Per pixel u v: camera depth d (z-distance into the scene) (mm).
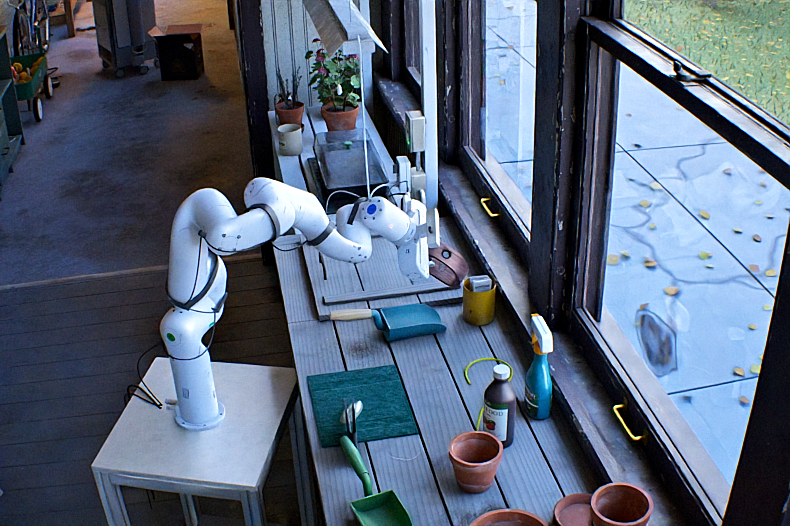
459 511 1836
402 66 3954
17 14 6785
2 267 4615
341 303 2505
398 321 2422
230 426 2253
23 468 3256
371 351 2339
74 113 6638
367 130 3809
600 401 2025
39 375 3773
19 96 6301
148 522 3016
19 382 3731
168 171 5578
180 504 3094
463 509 1841
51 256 4695
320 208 2093
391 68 3960
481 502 1855
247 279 4408
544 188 2183
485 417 1974
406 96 3797
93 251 4722
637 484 1786
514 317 2354
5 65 5850
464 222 2797
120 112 6580
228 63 7469
